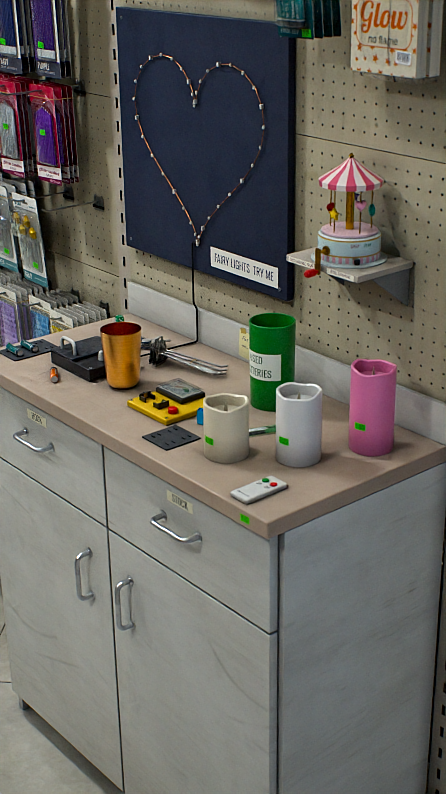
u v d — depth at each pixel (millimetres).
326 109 2027
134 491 2071
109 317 2748
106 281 2832
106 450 2110
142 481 2041
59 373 2325
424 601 2092
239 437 1936
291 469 1924
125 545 2147
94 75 2542
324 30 1898
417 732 2207
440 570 2096
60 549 2357
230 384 2261
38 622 2532
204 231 2350
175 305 2508
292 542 1812
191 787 2192
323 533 1854
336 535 1876
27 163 2661
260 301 2302
